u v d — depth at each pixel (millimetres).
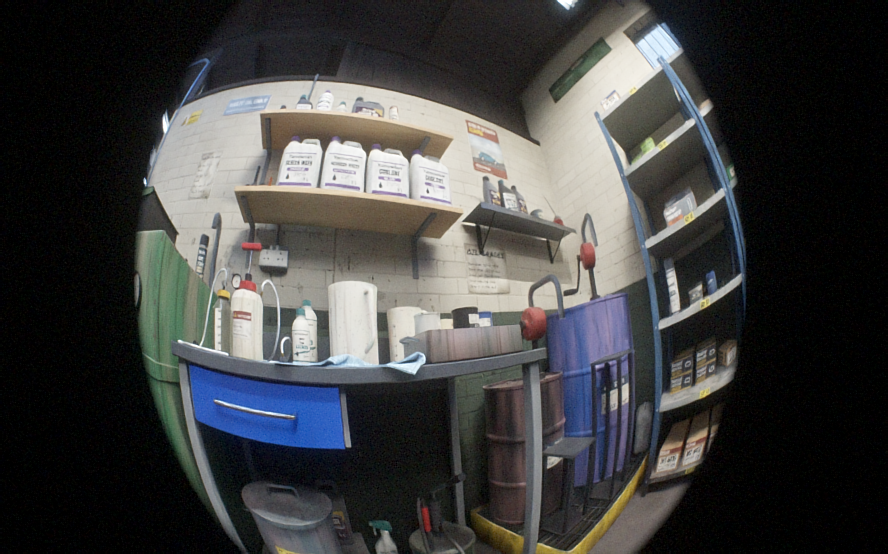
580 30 1479
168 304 307
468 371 611
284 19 1341
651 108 905
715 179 581
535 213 1649
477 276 1481
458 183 1605
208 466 256
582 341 1153
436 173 1233
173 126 647
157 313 234
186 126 753
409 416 1120
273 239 1034
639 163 936
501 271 1569
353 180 1034
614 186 1504
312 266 1100
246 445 669
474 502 1110
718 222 628
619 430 762
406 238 1350
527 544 558
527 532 581
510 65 2163
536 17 1570
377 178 1099
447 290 1378
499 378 1380
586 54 1509
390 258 1284
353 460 946
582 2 1192
